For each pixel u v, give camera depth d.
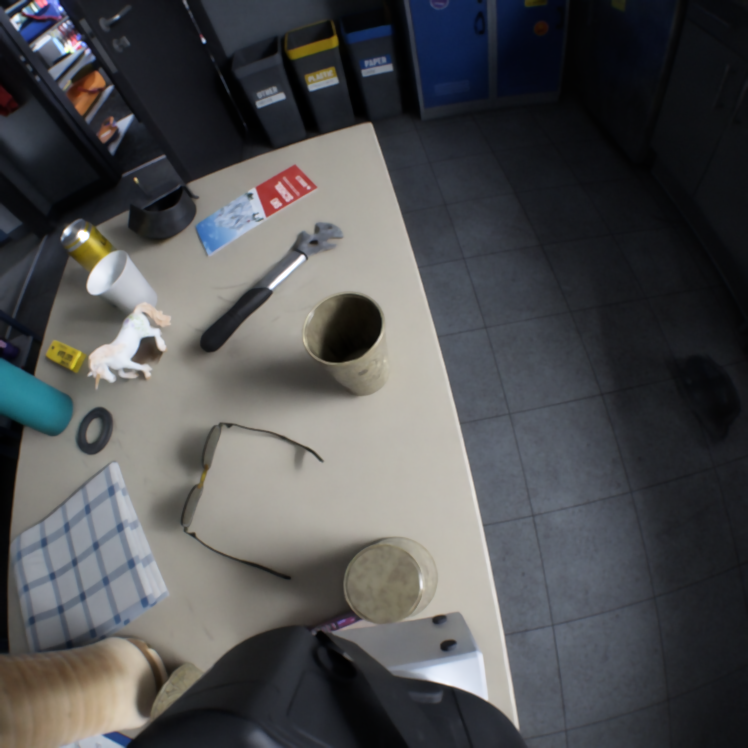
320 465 0.422
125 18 0.934
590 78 1.432
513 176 1.514
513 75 1.556
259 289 0.509
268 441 0.447
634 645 0.800
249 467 0.439
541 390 1.140
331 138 0.664
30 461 0.524
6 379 0.421
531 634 0.884
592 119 1.587
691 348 1.070
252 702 0.057
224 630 0.369
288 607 0.368
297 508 0.408
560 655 0.842
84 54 2.043
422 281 1.388
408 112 1.855
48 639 0.375
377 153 0.615
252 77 1.565
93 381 0.553
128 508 0.447
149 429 0.491
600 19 1.152
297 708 0.062
